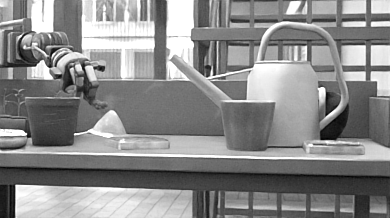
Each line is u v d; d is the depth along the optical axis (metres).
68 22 9.601
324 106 1.751
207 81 1.707
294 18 5.345
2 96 2.137
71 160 1.507
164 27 18.805
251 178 1.464
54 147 1.632
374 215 3.708
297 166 1.428
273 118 1.657
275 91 1.658
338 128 1.817
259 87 1.680
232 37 3.125
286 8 22.604
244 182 1.466
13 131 1.592
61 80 1.859
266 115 1.563
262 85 1.674
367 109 1.959
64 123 1.666
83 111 2.095
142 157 1.481
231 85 2.022
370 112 1.927
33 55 1.996
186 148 1.623
